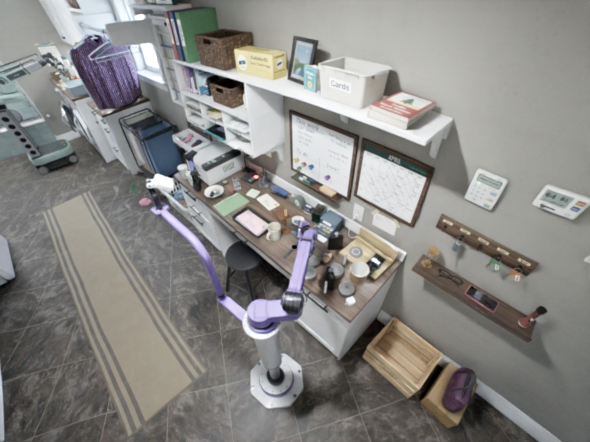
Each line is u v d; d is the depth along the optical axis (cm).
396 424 163.3
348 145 149.1
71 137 465.3
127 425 165.6
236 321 219.0
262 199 208.5
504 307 124.6
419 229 144.3
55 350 200.9
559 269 102.0
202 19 163.7
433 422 163.1
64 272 254.8
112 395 177.9
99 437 161.9
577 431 136.0
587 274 96.5
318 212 184.1
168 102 299.2
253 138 166.3
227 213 198.4
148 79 296.7
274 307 111.1
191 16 158.1
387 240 166.3
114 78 287.7
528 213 100.2
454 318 156.9
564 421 138.0
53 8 331.1
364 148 142.0
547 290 109.2
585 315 104.1
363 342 203.6
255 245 178.2
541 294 111.9
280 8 132.8
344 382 183.4
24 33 372.3
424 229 141.9
